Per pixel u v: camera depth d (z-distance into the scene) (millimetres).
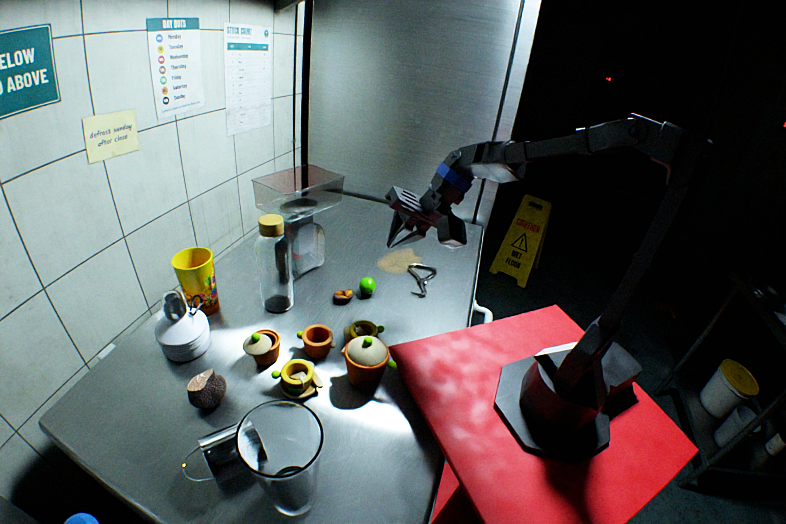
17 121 340
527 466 435
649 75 2524
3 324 388
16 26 277
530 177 3786
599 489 403
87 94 443
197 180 789
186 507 366
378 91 1046
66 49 372
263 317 682
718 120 1711
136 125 567
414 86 1007
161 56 560
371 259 905
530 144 430
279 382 545
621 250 3003
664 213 311
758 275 2088
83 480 574
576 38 2845
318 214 1090
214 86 737
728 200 1942
